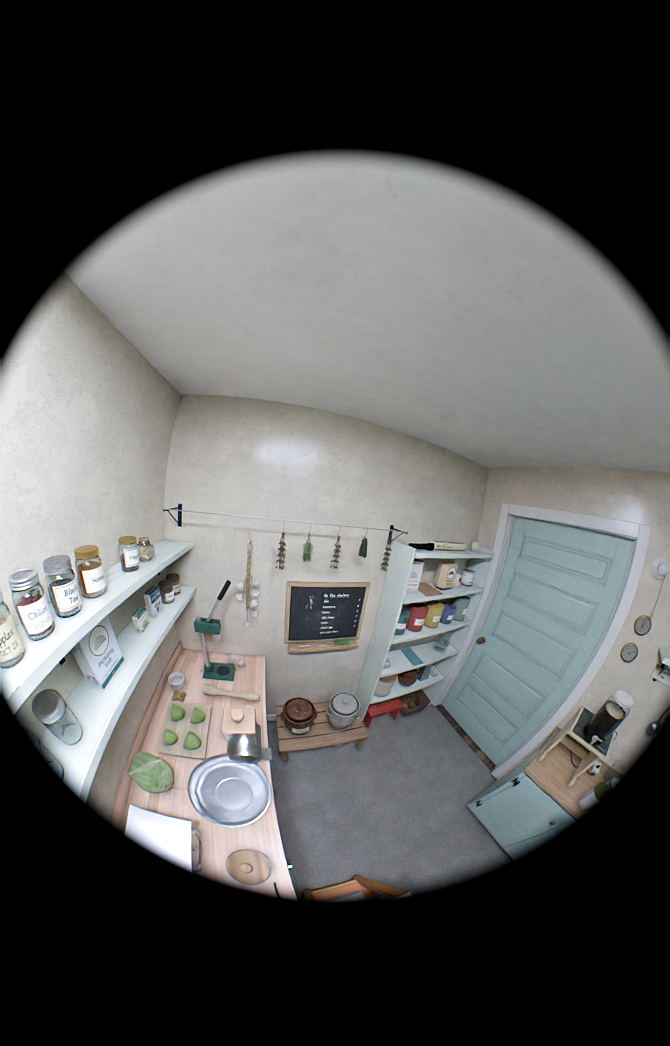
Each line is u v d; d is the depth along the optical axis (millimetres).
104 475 383
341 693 1237
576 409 352
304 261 184
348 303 299
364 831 371
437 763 869
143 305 179
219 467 883
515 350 289
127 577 426
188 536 888
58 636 126
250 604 1047
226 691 736
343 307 313
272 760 486
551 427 530
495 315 220
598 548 621
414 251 139
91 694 178
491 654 1214
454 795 546
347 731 1075
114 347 235
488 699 1080
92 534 352
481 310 224
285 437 954
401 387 650
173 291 181
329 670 1299
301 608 1129
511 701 896
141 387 441
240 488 934
